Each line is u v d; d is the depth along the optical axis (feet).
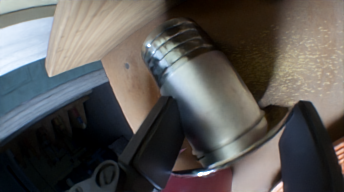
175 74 0.217
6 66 0.224
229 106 0.194
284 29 0.215
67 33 0.202
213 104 0.198
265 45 0.258
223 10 0.264
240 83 0.213
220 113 0.195
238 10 0.247
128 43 0.459
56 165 13.503
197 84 0.204
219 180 0.402
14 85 1.584
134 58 0.481
